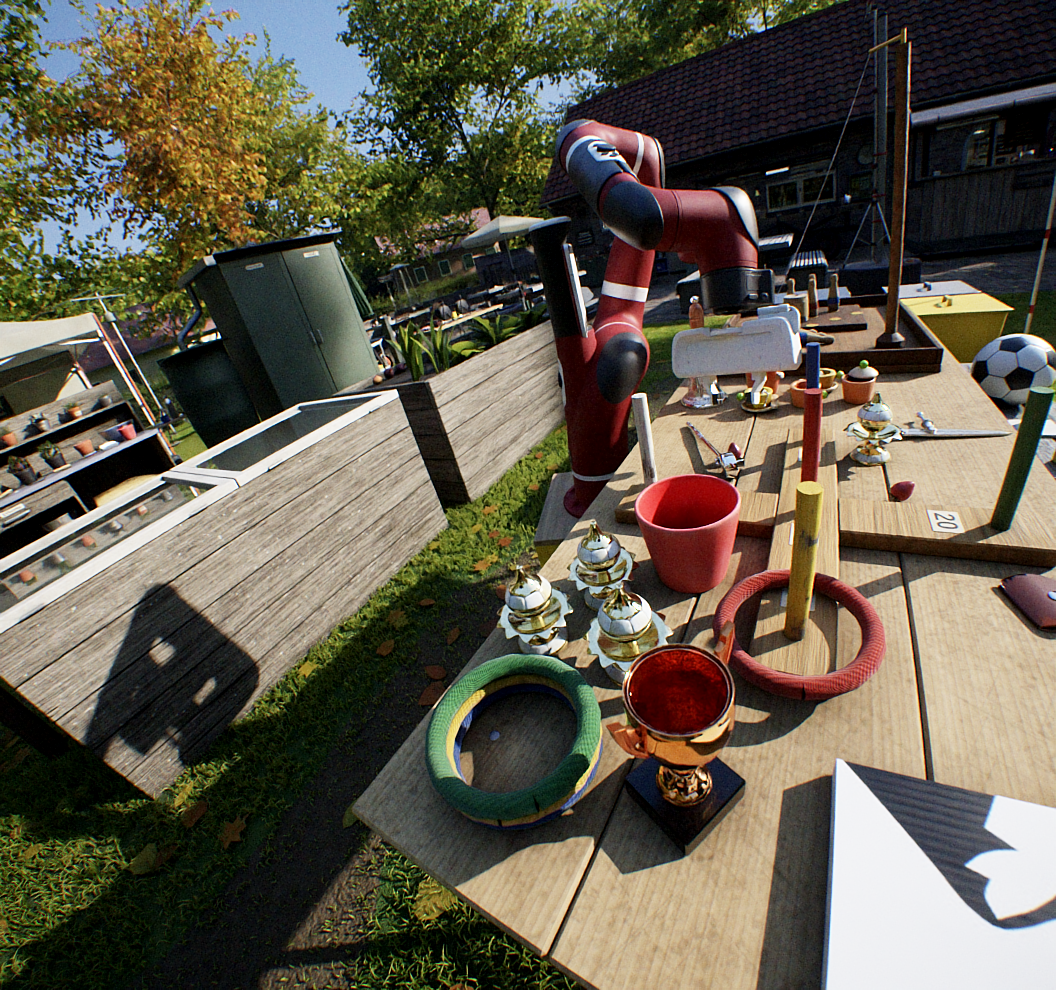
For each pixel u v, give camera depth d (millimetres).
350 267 35845
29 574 1173
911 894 188
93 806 1192
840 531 441
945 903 180
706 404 868
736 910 219
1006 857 185
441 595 1792
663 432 821
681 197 538
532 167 18796
